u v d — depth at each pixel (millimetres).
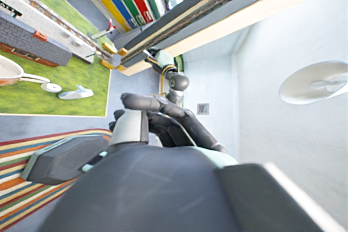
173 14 298
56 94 287
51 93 277
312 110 685
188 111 80
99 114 412
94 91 392
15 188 591
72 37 303
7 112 213
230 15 217
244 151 1682
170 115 74
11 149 578
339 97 554
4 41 181
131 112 60
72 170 696
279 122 961
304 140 735
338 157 557
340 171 549
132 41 406
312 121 684
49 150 629
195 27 247
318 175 649
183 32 262
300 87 608
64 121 810
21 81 230
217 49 2052
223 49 2049
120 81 1393
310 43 698
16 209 594
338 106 558
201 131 66
